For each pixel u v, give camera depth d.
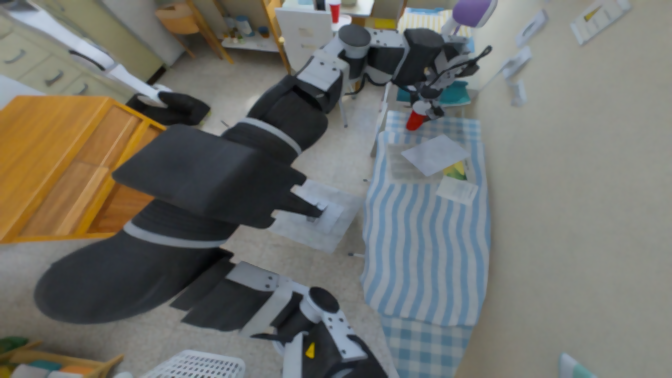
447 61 0.319
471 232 0.476
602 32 0.364
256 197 0.194
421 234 0.474
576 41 0.410
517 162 0.493
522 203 0.453
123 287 0.140
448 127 0.616
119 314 0.138
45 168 0.633
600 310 0.285
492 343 0.450
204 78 1.931
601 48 0.360
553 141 0.412
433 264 0.446
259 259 1.232
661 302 0.235
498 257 0.487
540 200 0.412
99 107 0.746
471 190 0.523
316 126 0.234
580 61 0.393
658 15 0.293
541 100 0.463
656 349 0.231
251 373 1.002
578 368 0.277
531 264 0.401
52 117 0.723
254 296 0.187
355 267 1.218
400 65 0.313
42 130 0.698
